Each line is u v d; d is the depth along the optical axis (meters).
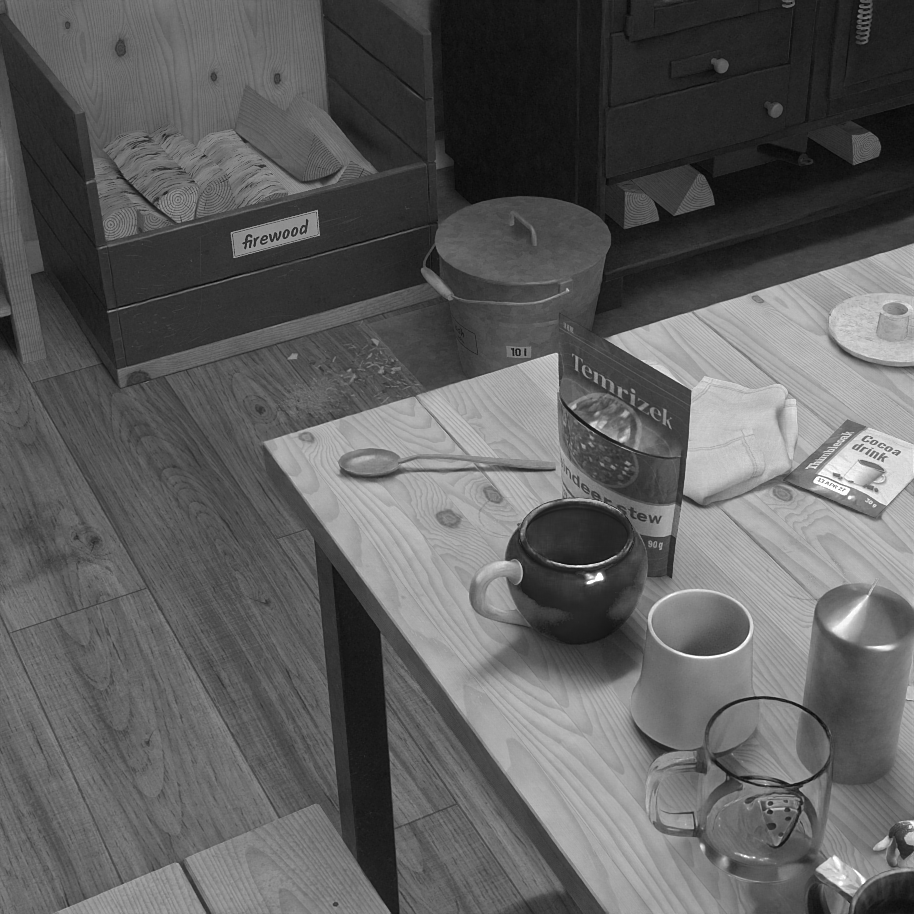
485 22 3.194
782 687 1.338
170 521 2.727
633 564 1.337
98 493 2.790
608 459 1.398
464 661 1.371
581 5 2.867
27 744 2.345
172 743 2.339
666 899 1.177
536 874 2.142
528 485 1.552
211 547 2.672
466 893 2.122
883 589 1.220
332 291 3.125
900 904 1.069
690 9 2.868
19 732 2.363
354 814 1.836
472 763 2.295
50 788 2.279
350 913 1.551
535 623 1.356
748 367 1.694
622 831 1.226
